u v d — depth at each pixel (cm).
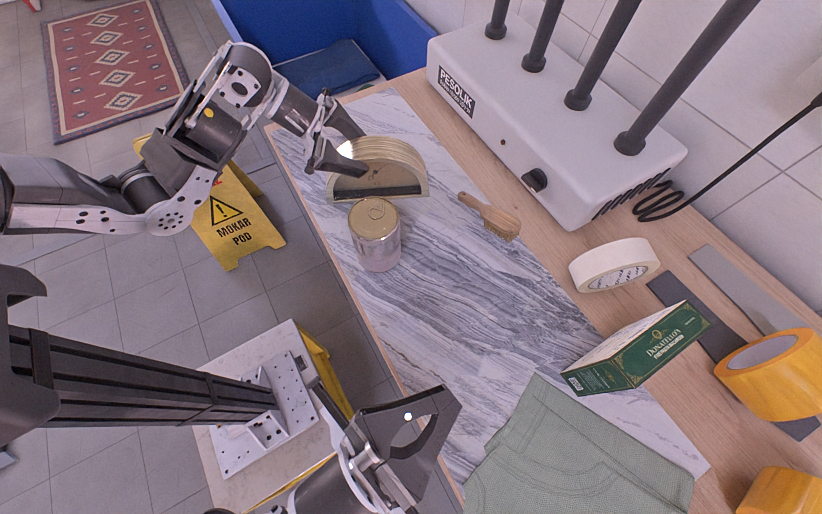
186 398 47.4
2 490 114.3
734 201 55.3
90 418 37.6
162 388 44.5
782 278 54.3
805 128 44.4
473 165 64.7
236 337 137.8
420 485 26.9
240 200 132.5
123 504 112.4
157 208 42.9
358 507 25.0
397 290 52.9
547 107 57.5
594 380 40.0
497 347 48.8
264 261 153.6
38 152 184.4
